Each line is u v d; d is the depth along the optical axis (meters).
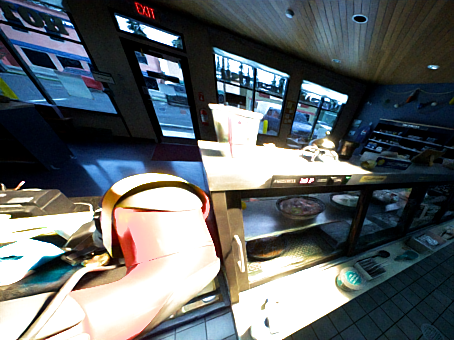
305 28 2.358
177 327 0.936
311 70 4.013
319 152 0.556
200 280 0.162
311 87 4.345
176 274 0.146
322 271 0.752
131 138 3.472
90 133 3.065
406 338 1.120
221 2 2.105
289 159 0.537
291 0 1.818
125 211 0.160
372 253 0.932
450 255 2.102
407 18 1.759
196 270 0.163
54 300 0.083
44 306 0.088
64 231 0.413
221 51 3.170
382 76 3.883
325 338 1.028
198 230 0.190
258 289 0.636
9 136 1.751
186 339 0.897
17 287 0.353
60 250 0.414
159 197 0.170
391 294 1.409
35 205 0.548
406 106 4.219
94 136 3.284
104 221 0.166
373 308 1.265
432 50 2.310
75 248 0.333
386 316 1.229
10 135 1.692
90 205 0.732
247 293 0.614
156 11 2.537
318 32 2.402
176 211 0.179
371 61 3.108
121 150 3.050
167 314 0.130
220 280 0.660
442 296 1.497
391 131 4.634
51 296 0.096
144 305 0.117
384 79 4.089
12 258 0.341
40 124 2.038
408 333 1.152
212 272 0.182
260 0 1.919
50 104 2.747
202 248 0.181
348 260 0.869
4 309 0.082
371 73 3.814
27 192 0.571
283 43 3.037
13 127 1.720
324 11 1.901
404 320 1.229
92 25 2.433
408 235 1.218
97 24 2.443
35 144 1.920
